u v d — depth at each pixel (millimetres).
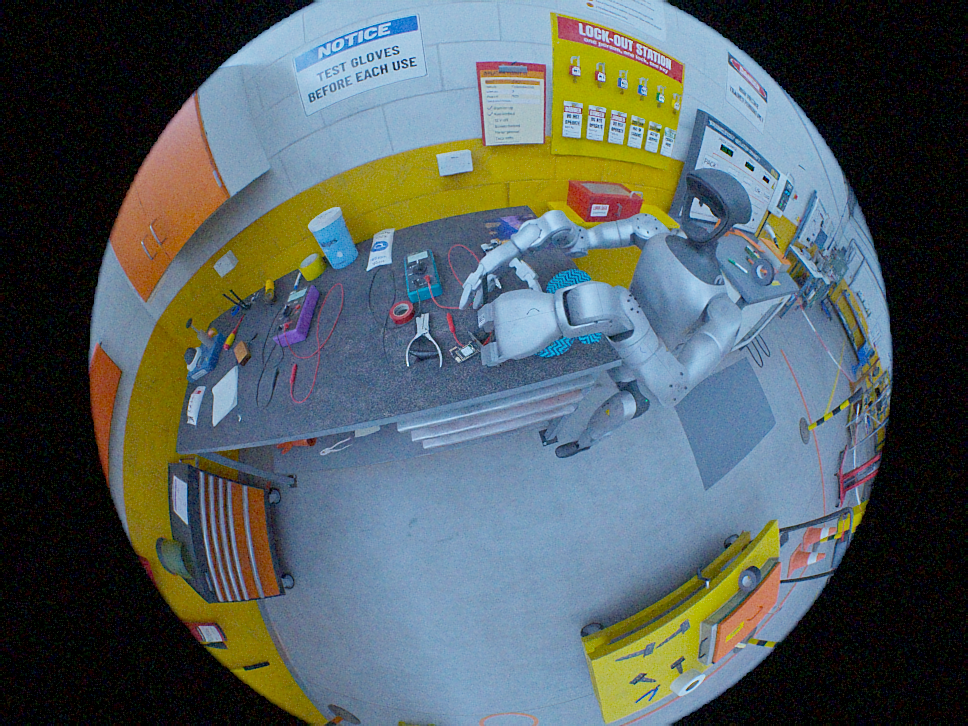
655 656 308
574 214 844
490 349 340
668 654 289
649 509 1039
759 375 1338
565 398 676
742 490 940
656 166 738
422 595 889
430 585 923
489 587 916
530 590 894
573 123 574
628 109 504
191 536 278
